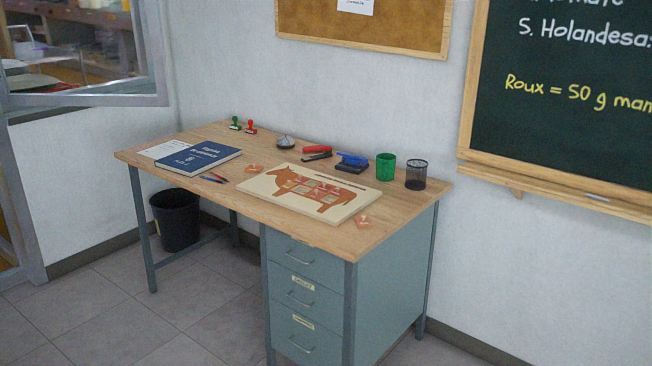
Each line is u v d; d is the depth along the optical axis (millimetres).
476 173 1719
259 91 2434
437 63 1802
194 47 2637
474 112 1756
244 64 2439
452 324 2148
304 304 1674
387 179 1915
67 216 2555
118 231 2818
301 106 2291
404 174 1987
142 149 2207
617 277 1647
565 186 1627
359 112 2093
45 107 2360
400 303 1907
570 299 1774
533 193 1614
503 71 1646
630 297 1641
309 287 1682
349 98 2103
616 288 1660
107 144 2624
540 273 1814
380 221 1634
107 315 2332
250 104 2505
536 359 1942
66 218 2554
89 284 2548
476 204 1887
